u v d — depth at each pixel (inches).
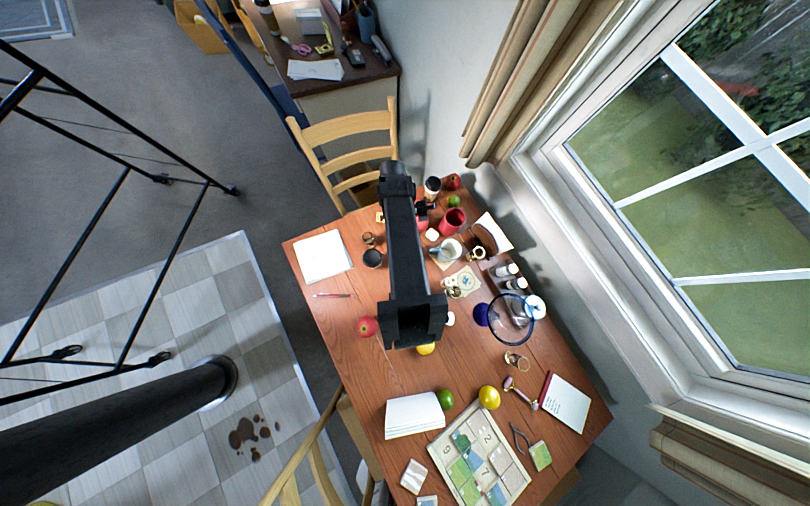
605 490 31.14
